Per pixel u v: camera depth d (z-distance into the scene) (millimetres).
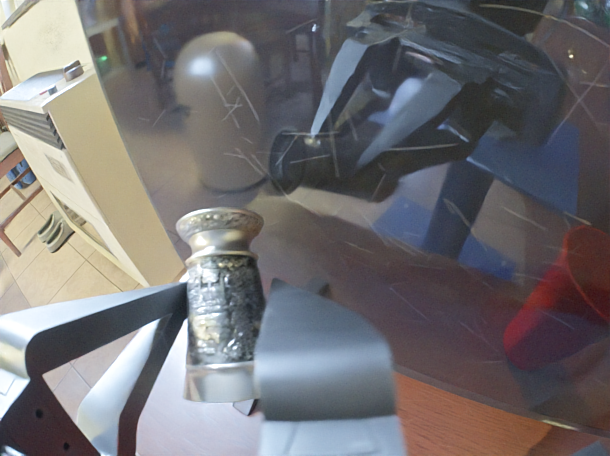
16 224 1227
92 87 427
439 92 69
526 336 113
